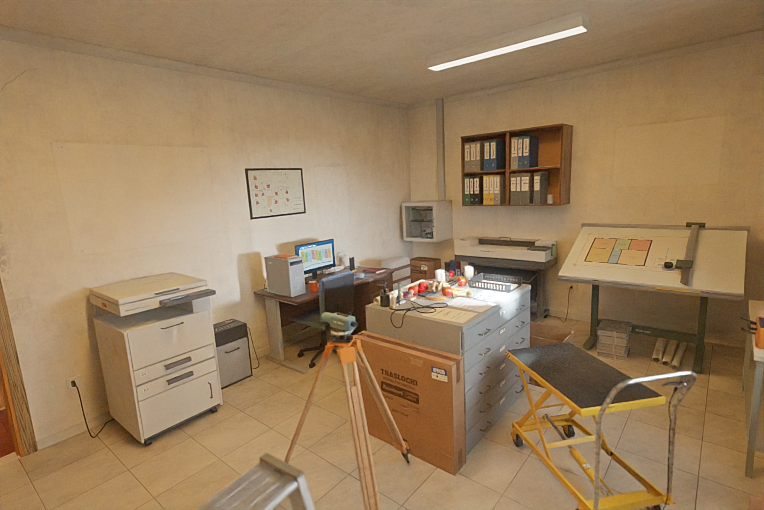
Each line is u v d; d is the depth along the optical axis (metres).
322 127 4.682
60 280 2.946
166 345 2.881
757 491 2.247
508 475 2.417
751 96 3.621
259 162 4.089
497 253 4.776
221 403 3.240
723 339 4.016
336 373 3.802
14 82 2.696
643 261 3.719
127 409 2.893
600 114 4.352
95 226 3.078
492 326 2.714
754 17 3.184
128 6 2.378
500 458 2.562
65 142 2.910
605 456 2.543
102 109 3.060
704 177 3.904
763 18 3.223
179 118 3.476
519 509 2.175
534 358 2.484
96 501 2.411
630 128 4.205
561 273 3.930
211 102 3.675
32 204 2.801
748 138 3.675
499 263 4.781
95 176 3.056
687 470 2.408
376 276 4.429
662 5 2.801
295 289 3.770
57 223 2.909
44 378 2.925
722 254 3.498
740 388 3.246
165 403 2.909
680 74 3.892
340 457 2.645
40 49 2.781
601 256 3.958
